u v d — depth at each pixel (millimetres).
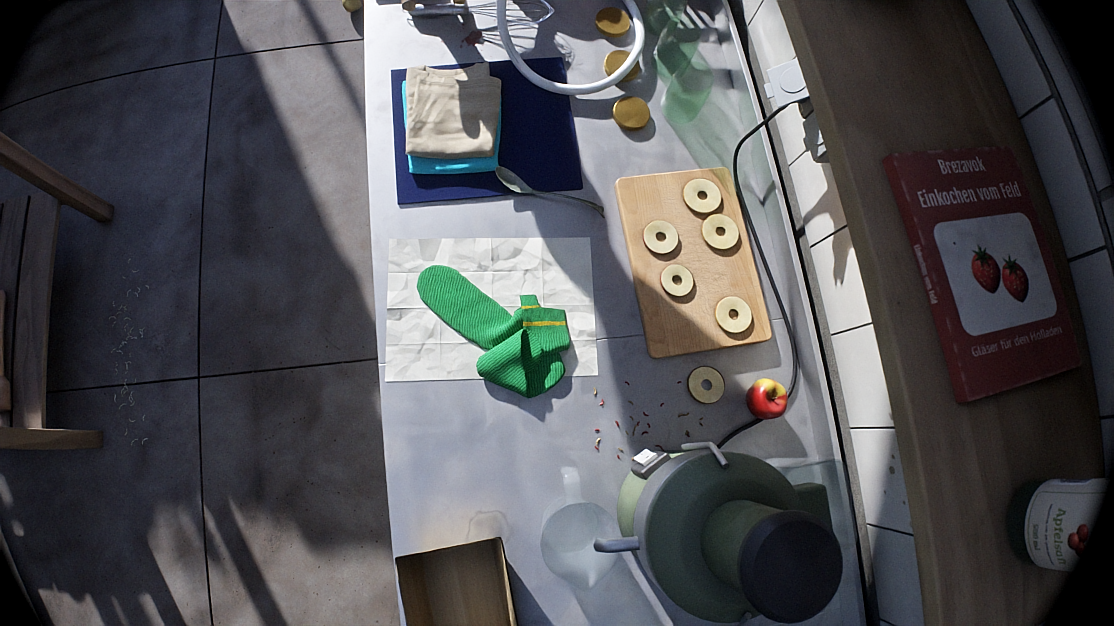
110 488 1506
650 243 844
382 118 886
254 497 1543
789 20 450
